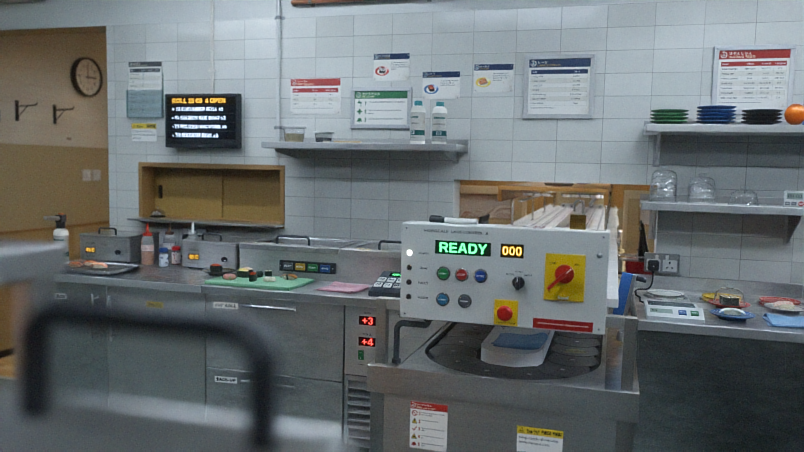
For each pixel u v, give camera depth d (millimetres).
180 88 3753
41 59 5014
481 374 1934
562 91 3182
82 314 420
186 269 3374
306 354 2868
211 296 2974
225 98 3599
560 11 3161
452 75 3322
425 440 1923
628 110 3112
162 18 3749
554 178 3229
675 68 3043
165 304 3044
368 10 3418
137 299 3083
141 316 409
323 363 2849
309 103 3543
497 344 2105
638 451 2519
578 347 2254
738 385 2405
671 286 3108
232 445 405
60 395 448
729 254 3042
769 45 2922
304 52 3532
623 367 1775
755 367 2384
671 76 3050
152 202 3964
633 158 3123
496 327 2369
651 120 3088
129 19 3808
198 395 3034
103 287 3130
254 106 3636
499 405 1851
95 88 5511
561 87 3182
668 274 3121
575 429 1803
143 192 3884
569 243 1768
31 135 4961
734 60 2970
